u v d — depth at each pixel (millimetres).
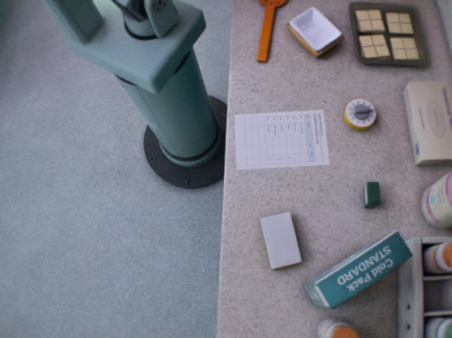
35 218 1880
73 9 987
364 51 955
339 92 944
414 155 871
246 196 886
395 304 777
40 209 1893
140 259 1766
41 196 1915
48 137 2018
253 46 1010
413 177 859
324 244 835
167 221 1810
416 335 655
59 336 1683
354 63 966
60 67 2158
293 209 866
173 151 1697
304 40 958
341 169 883
